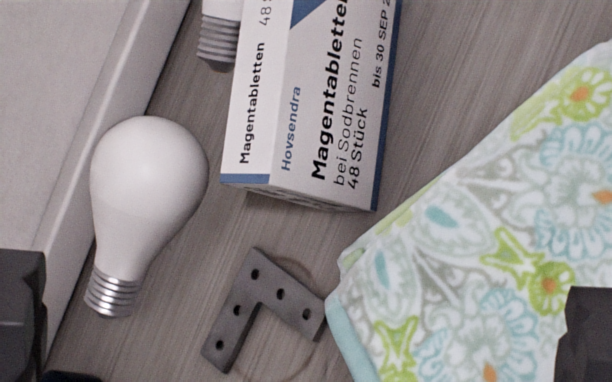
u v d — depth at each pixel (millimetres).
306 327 807
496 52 768
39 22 864
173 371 866
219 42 849
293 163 754
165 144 837
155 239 853
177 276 876
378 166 797
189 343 862
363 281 740
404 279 726
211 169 873
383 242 733
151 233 848
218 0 845
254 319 836
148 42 895
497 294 700
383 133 800
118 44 892
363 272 740
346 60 779
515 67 760
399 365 720
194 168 843
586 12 740
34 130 887
